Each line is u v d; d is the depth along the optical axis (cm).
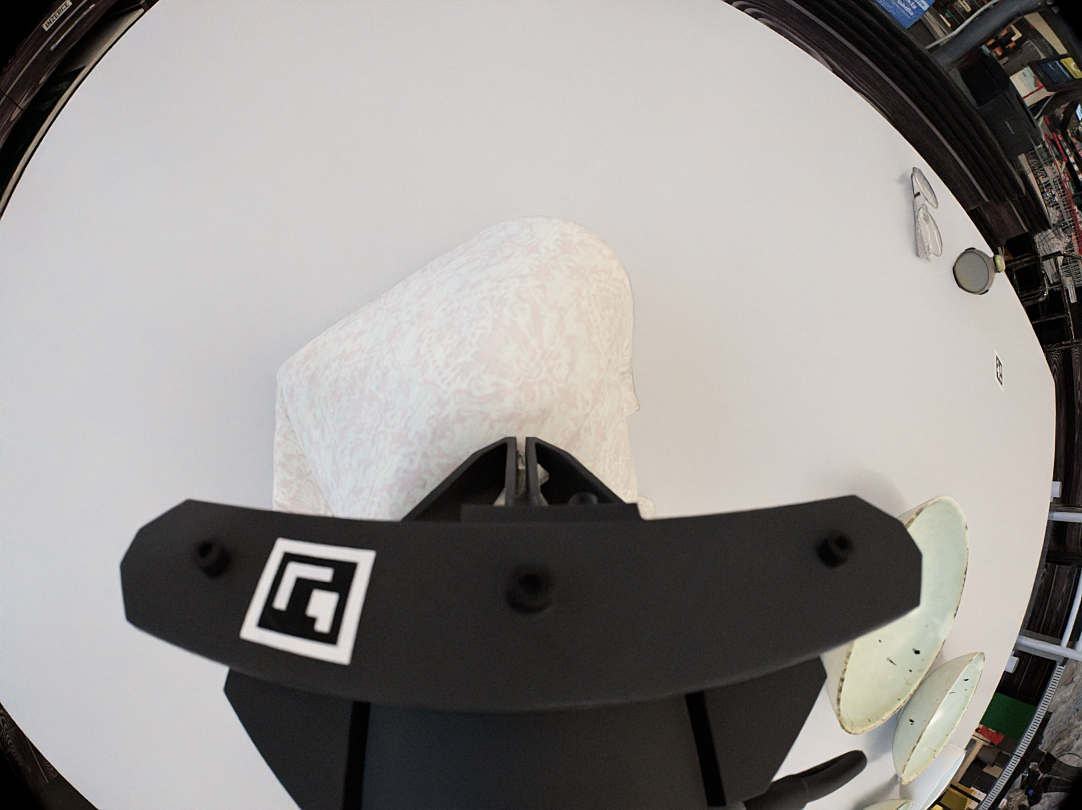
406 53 17.9
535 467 8.9
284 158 16.3
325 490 13.4
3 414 9.9
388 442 11.0
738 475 19.5
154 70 13.7
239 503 15.0
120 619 12.3
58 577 10.9
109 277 13.5
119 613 12.3
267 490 15.4
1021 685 76.3
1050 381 38.1
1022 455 30.3
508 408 11.2
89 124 12.0
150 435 14.1
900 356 23.0
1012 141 24.0
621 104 20.0
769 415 20.1
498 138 18.4
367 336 12.9
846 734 20.7
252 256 15.8
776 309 20.7
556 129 19.1
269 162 16.1
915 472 22.8
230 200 15.6
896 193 25.4
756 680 5.2
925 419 23.4
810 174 22.6
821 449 20.7
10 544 9.1
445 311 11.9
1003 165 27.3
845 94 25.9
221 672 13.7
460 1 18.8
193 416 14.8
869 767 21.6
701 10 23.0
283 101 16.3
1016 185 27.8
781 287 20.9
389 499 10.6
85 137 12.0
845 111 25.3
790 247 21.4
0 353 9.8
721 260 20.2
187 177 14.9
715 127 21.2
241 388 15.4
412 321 12.3
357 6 17.4
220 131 15.4
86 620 11.3
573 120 19.3
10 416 10.2
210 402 15.0
